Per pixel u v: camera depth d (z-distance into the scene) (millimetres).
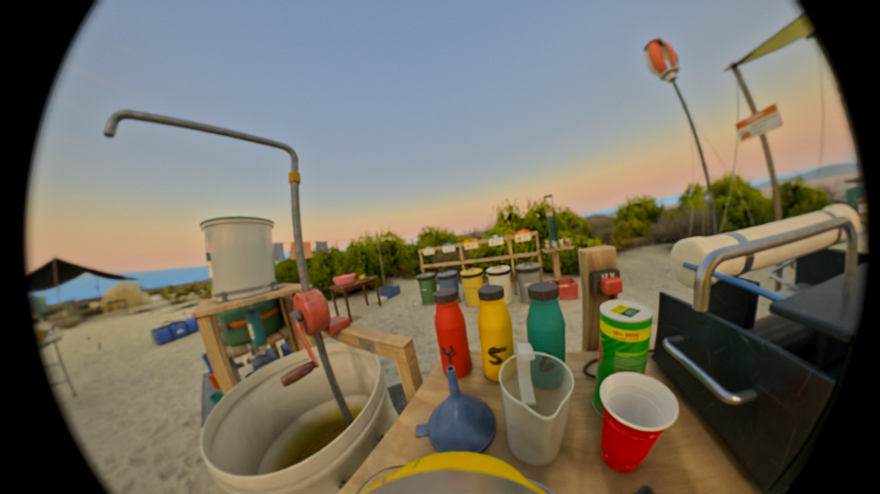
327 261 4548
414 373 351
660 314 183
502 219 5136
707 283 52
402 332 1969
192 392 611
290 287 610
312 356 329
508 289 2286
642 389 113
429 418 223
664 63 1032
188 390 608
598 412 161
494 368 288
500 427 193
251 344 630
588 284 301
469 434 173
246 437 217
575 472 102
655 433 65
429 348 1561
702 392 80
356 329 443
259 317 535
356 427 234
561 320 241
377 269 4912
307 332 372
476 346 1474
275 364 410
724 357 67
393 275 6692
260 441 250
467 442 166
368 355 517
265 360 813
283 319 964
